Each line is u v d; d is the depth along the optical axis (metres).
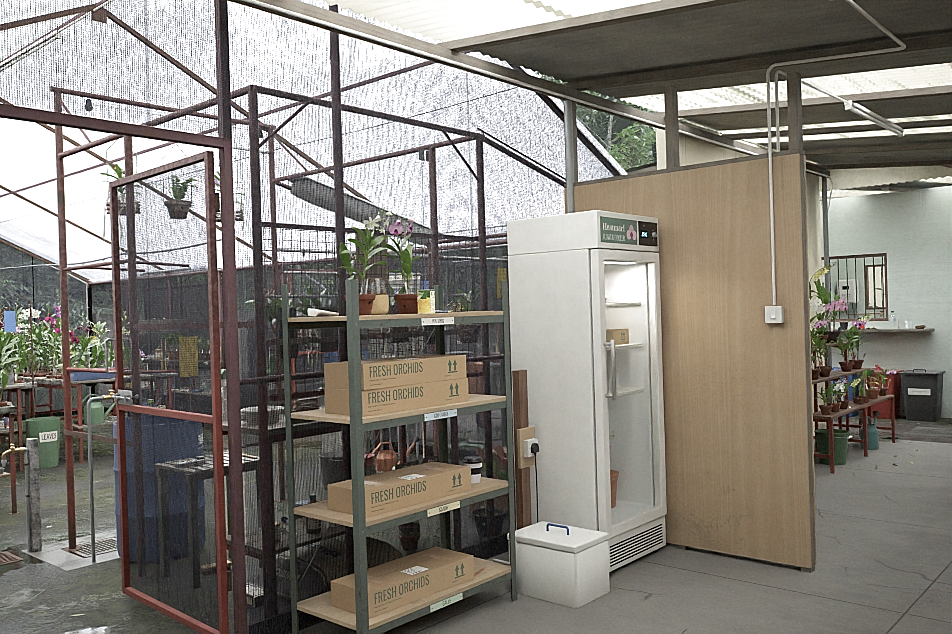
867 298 12.913
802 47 4.114
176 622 3.713
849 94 5.006
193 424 3.540
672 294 4.574
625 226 4.301
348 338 3.168
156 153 7.400
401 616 3.316
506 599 3.877
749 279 4.281
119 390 4.006
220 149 3.364
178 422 3.637
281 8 3.350
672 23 3.826
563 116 5.136
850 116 5.844
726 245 4.359
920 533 4.754
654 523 4.488
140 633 3.596
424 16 3.850
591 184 4.907
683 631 3.433
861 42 3.948
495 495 3.771
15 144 8.098
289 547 3.824
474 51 4.462
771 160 4.177
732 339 4.350
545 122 4.990
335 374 3.357
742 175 4.293
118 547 4.702
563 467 4.273
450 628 3.543
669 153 4.579
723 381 4.389
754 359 4.274
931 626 3.406
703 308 4.454
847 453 7.299
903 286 9.524
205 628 3.462
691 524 4.531
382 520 3.250
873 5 3.413
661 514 4.528
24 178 8.953
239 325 3.709
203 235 3.437
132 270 3.932
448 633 3.489
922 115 5.682
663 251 4.604
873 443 7.450
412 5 3.688
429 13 3.815
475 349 4.464
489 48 4.389
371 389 3.278
